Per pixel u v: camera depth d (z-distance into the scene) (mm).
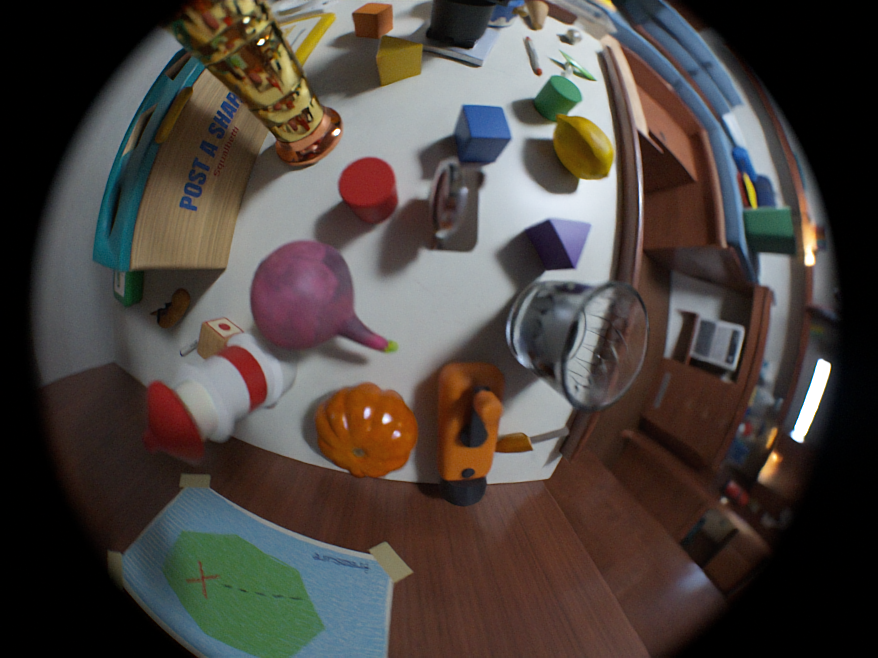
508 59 130
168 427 53
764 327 325
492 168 161
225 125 79
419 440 204
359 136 144
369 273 170
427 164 156
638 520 417
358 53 117
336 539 126
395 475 211
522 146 157
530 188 167
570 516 512
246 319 165
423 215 165
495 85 140
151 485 65
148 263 65
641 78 313
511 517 178
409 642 50
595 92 142
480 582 105
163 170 50
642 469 1039
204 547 57
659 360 1146
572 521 489
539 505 194
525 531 159
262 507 126
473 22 82
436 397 196
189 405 70
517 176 164
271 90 61
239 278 157
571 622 51
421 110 144
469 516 179
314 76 119
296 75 64
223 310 160
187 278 148
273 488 152
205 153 78
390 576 103
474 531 160
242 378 113
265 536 100
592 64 128
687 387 862
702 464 610
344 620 58
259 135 121
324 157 145
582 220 176
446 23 87
